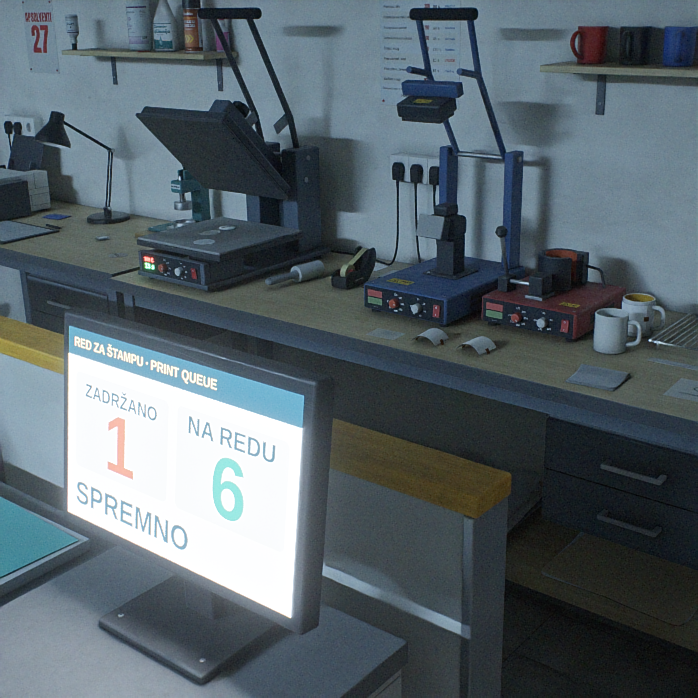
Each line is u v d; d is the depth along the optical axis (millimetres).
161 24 3602
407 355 2521
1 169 4286
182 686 1082
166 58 3546
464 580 1205
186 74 3745
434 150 3144
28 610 1221
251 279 3176
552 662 2608
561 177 2895
